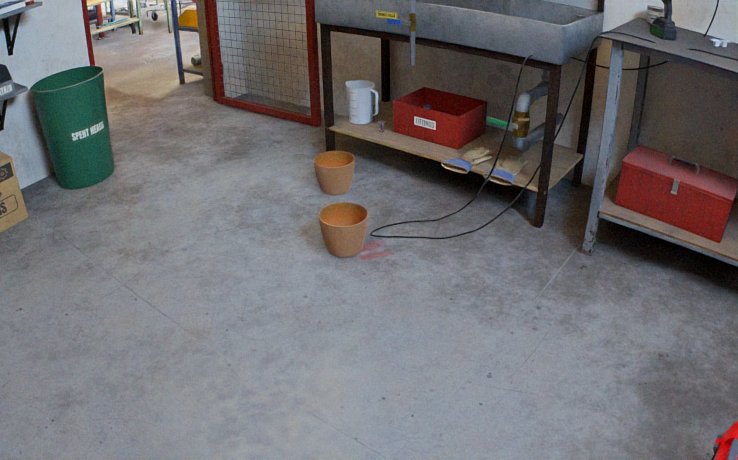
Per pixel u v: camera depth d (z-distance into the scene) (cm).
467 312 195.2
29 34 259.1
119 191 276.9
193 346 182.2
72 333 185.7
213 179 284.3
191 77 442.2
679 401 153.3
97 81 264.6
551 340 181.3
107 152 286.2
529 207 254.7
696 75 214.5
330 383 168.7
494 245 229.5
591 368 169.1
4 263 222.7
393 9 235.2
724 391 153.9
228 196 268.6
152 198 269.3
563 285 205.8
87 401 159.0
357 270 217.3
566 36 196.7
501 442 147.5
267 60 338.1
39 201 271.3
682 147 232.5
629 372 166.1
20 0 238.3
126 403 159.5
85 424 151.0
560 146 268.6
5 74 243.3
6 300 200.4
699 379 159.9
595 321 187.9
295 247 231.1
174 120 359.3
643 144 244.7
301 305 200.2
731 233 195.2
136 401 160.5
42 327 187.6
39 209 263.9
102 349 179.4
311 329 189.6
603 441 144.3
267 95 389.1
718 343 172.8
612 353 174.0
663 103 230.2
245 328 190.0
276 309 198.5
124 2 889.7
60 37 275.2
